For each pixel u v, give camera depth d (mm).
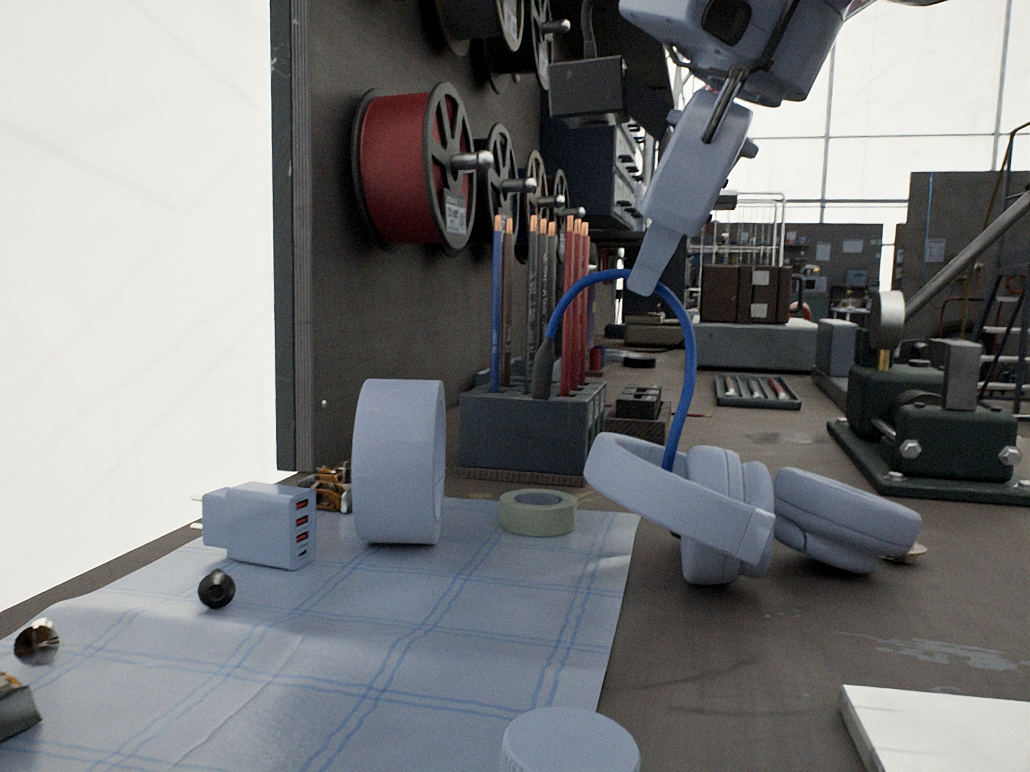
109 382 1018
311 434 718
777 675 371
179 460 1164
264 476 1387
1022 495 664
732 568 443
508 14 944
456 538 549
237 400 1293
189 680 352
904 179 13716
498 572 484
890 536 461
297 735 312
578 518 602
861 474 767
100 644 381
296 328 709
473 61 1132
